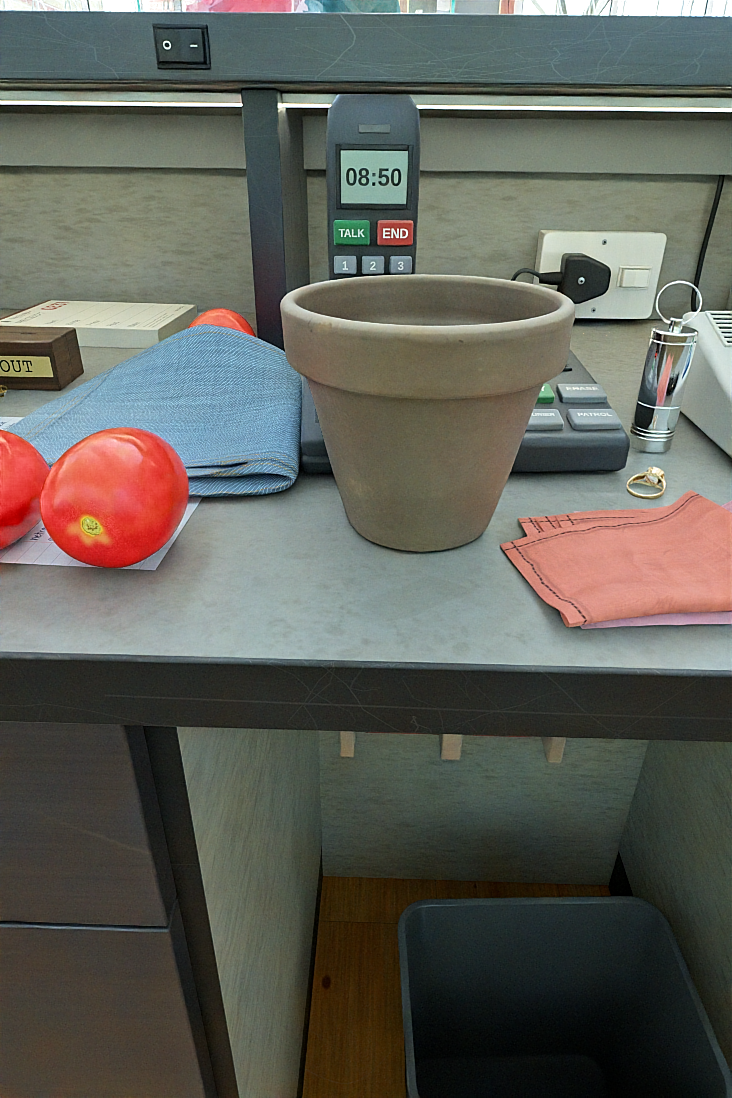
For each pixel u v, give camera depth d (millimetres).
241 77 447
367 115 349
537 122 609
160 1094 403
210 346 451
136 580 280
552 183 651
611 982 828
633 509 326
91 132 623
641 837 972
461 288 319
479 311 319
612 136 613
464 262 687
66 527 255
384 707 244
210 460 350
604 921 779
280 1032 632
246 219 674
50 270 702
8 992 353
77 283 707
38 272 703
